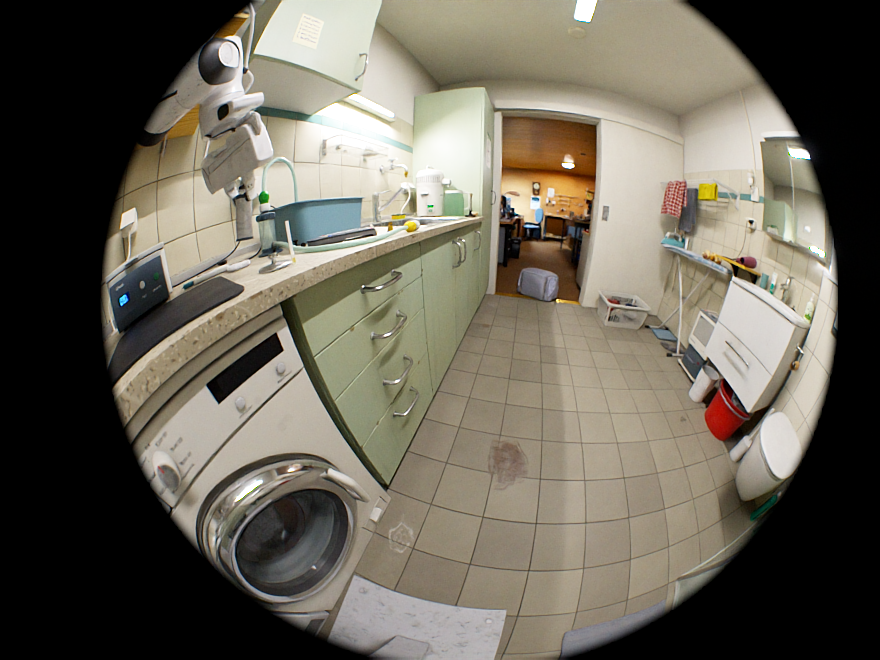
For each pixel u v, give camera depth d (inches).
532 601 8.21
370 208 47.31
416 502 23.66
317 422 12.60
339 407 15.41
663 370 47.58
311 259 13.23
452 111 51.67
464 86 63.06
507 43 35.38
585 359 55.90
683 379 42.44
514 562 14.78
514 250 162.62
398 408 26.16
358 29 12.43
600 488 23.57
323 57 11.55
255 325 8.16
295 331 12.26
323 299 13.59
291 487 7.33
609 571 9.44
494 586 11.36
